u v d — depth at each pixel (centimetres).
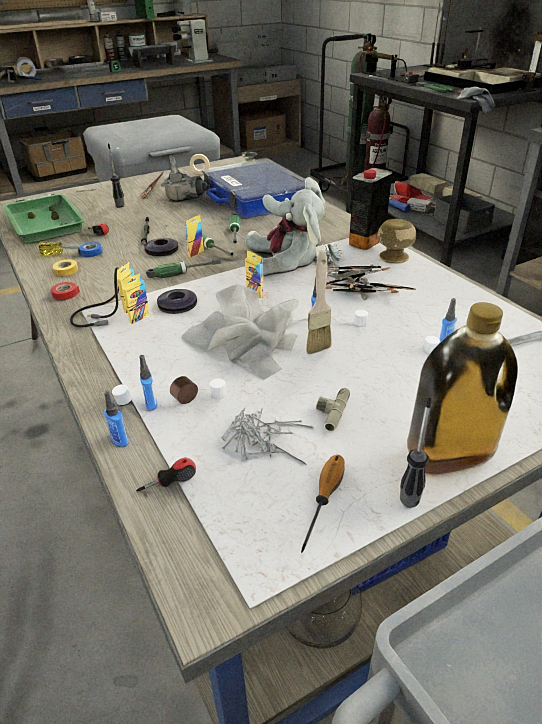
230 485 86.5
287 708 115.0
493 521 151.1
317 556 75.9
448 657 66.5
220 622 69.1
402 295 133.0
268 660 122.5
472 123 266.3
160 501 84.7
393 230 141.6
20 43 397.2
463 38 328.4
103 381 109.1
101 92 377.7
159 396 104.3
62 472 196.7
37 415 221.7
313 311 108.1
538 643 67.6
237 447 91.8
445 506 82.8
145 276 144.6
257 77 461.1
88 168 424.7
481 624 69.7
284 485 86.2
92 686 138.2
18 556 169.1
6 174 424.3
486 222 317.2
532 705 62.0
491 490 85.0
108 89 378.9
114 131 233.2
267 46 479.2
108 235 166.6
